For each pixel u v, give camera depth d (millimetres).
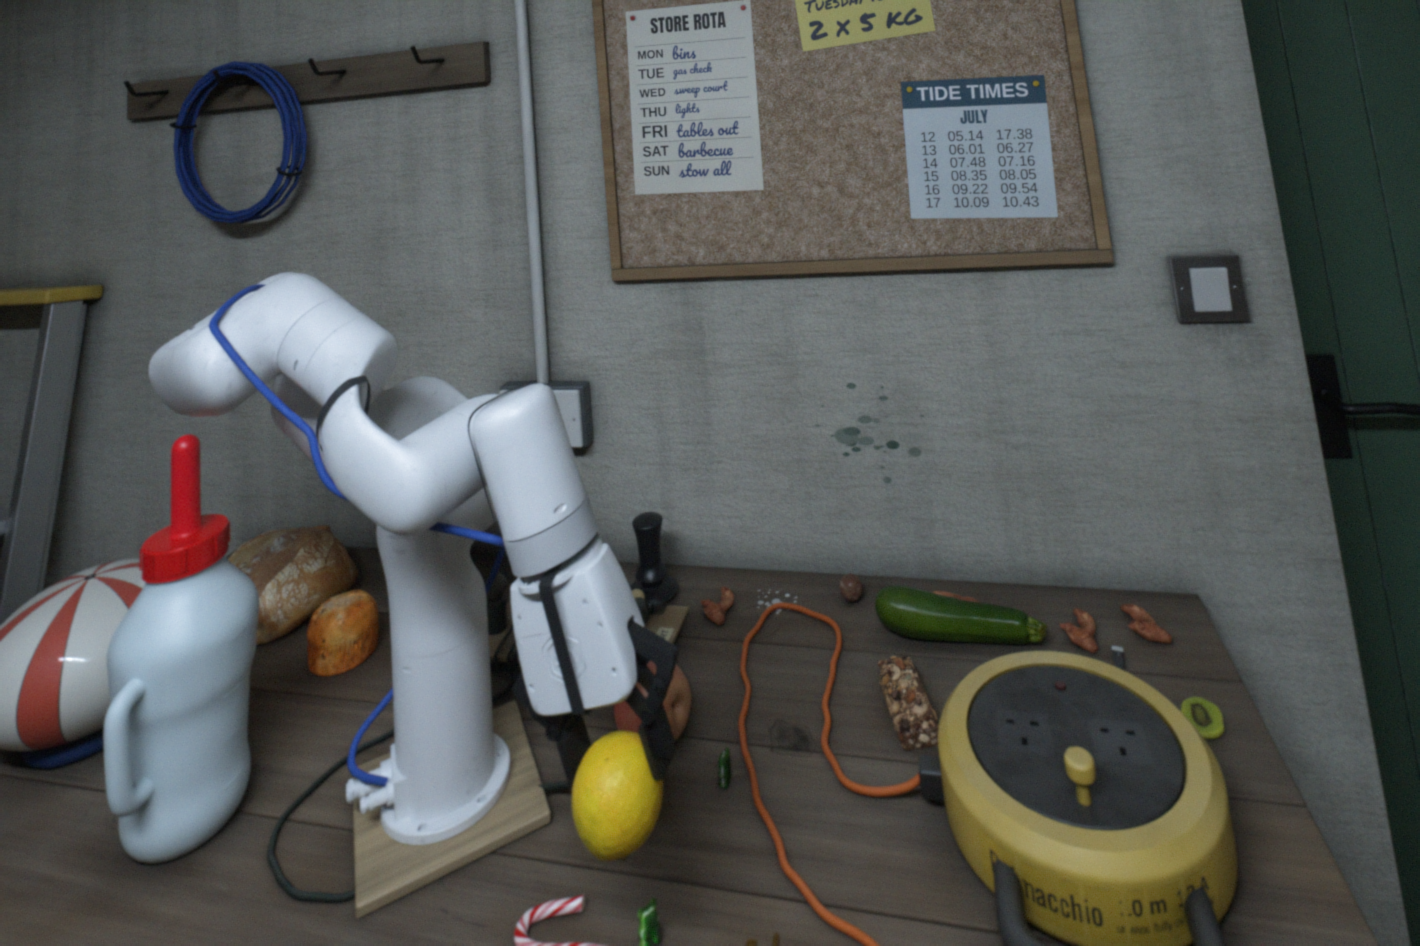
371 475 659
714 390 1196
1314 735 968
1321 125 1227
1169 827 630
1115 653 912
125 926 704
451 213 1339
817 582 1105
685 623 1043
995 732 737
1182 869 609
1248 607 998
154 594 799
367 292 1364
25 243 1571
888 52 1172
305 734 911
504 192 1318
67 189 1557
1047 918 619
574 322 1263
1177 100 1077
